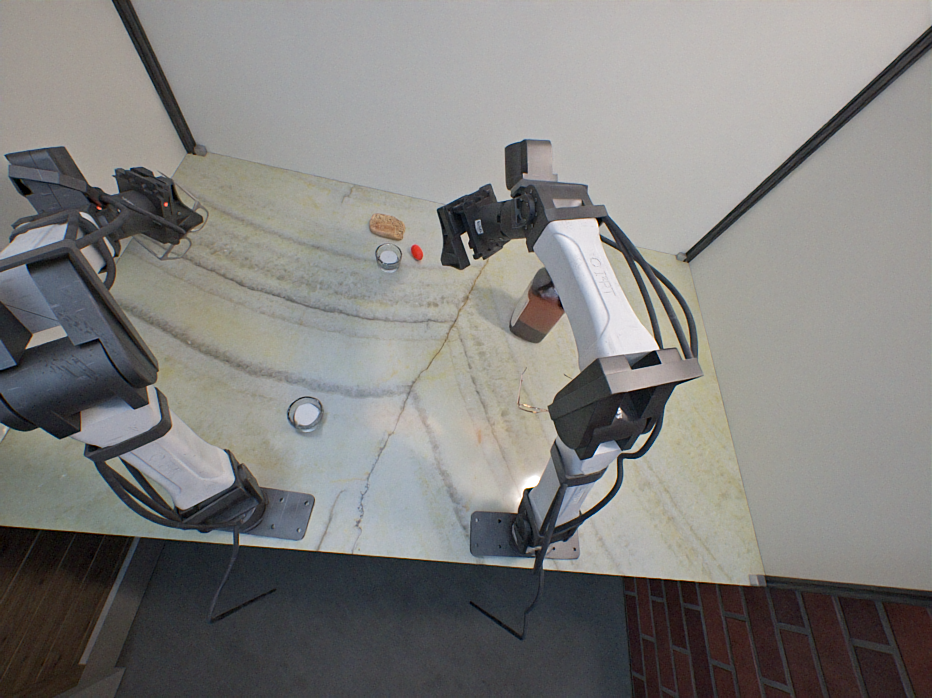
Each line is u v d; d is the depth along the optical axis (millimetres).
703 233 1032
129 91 718
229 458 521
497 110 784
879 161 670
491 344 850
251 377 712
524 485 727
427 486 691
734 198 927
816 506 679
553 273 443
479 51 693
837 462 658
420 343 815
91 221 432
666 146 824
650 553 720
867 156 690
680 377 347
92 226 405
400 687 1140
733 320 921
